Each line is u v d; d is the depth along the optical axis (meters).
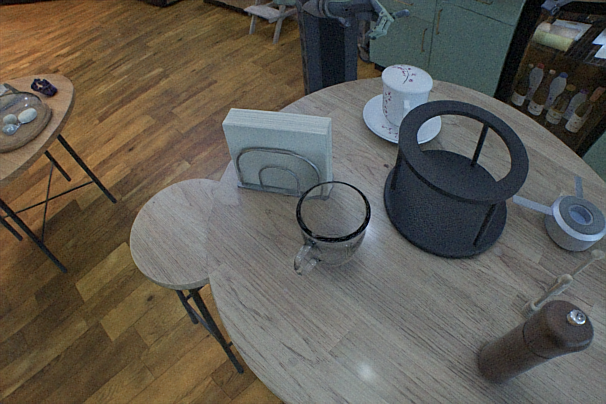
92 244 1.781
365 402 0.389
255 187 0.594
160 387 1.324
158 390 1.316
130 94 2.599
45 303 1.579
